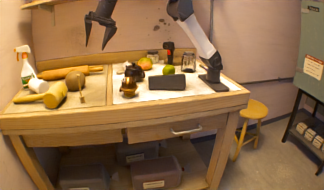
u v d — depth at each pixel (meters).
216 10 1.195
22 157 0.602
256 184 1.105
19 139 0.570
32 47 0.954
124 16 1.069
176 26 1.177
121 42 1.130
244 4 1.223
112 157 1.245
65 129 0.588
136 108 0.627
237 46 1.351
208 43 0.704
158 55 1.186
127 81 0.659
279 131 1.690
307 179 0.986
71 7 0.956
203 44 0.697
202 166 1.167
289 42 1.489
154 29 1.150
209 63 0.736
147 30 1.141
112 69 1.015
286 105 1.840
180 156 1.270
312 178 0.970
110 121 0.621
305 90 1.118
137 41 1.154
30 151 0.638
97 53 1.101
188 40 1.236
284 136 1.490
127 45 1.147
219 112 0.730
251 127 1.771
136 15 1.086
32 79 0.686
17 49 0.652
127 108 0.618
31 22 0.904
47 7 0.832
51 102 0.572
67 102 0.637
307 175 1.027
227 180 1.190
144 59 0.967
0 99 0.564
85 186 0.848
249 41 1.362
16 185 0.526
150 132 0.703
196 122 0.741
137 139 0.701
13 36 0.685
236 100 0.731
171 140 1.444
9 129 0.522
